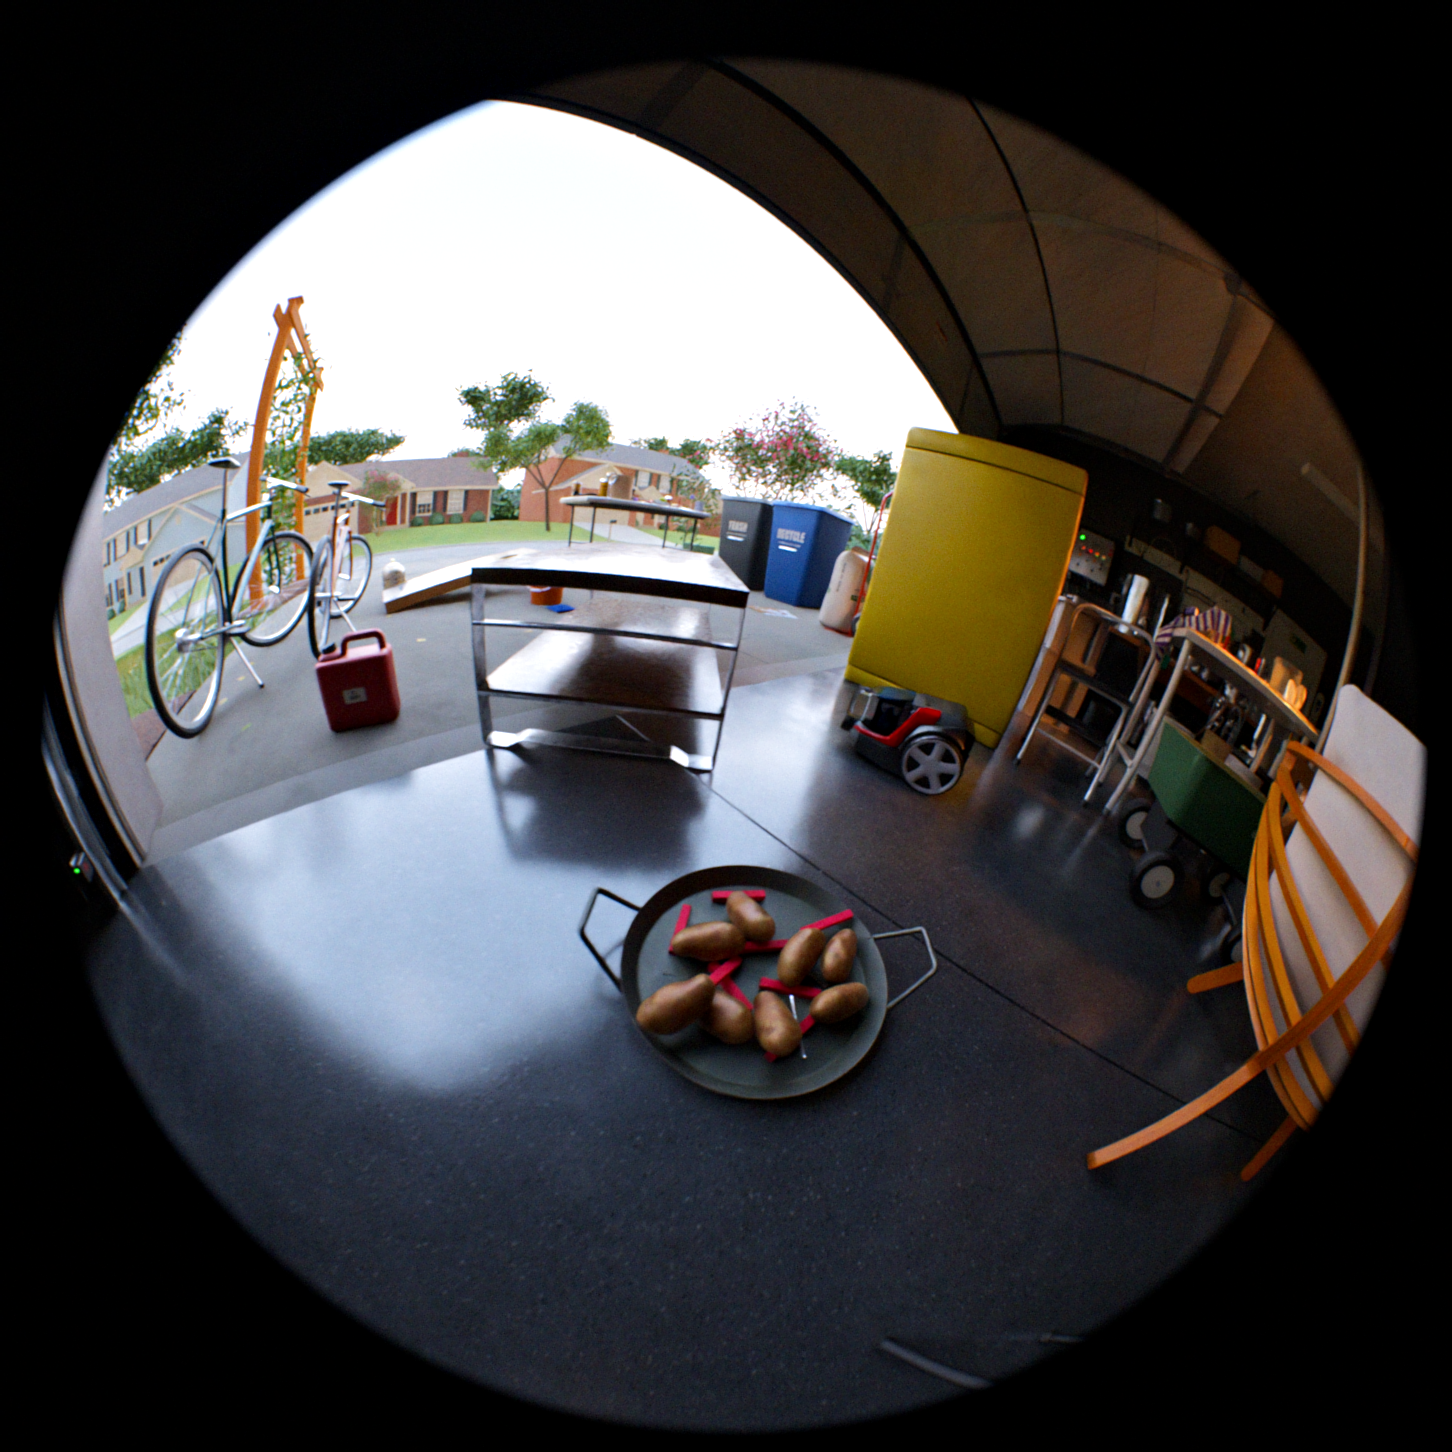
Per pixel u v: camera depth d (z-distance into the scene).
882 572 1.580
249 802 0.436
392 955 0.379
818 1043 0.432
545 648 1.071
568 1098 0.311
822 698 1.572
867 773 1.107
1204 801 0.542
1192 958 0.498
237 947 0.216
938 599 1.460
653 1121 0.311
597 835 0.710
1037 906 0.705
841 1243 0.178
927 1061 0.406
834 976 0.486
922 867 0.788
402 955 0.386
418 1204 0.113
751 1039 0.429
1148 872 0.685
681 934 0.510
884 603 1.619
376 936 0.390
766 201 0.351
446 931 0.450
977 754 1.409
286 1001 0.221
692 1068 0.378
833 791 0.994
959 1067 0.392
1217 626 0.682
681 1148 0.286
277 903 0.327
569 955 0.487
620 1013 0.430
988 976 0.541
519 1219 0.155
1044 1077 0.349
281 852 0.403
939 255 0.641
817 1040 0.436
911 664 1.622
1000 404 1.882
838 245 0.557
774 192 0.323
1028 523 1.110
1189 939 0.563
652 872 0.662
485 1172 0.191
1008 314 0.889
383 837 0.546
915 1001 0.500
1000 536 1.205
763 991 0.497
